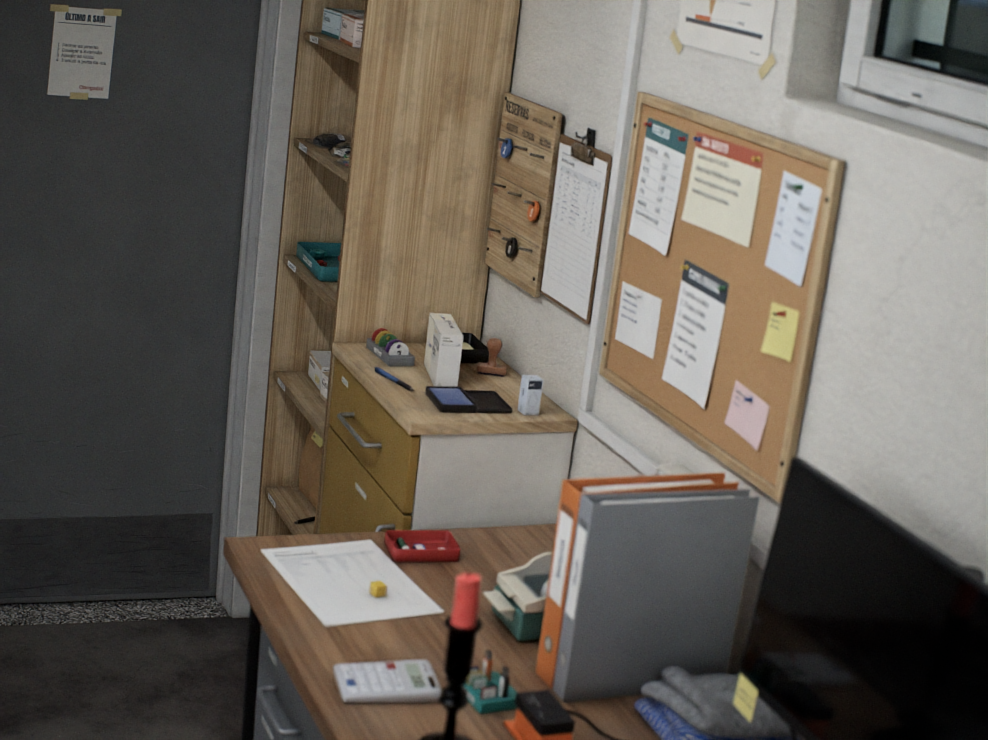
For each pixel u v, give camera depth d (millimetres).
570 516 2263
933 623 1742
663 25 2701
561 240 3044
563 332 3072
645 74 2763
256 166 3788
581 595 2240
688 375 2594
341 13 3458
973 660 1673
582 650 2270
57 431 3844
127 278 3802
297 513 3747
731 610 2354
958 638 1700
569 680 2277
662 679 2343
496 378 3204
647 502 2236
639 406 2783
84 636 3832
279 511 3766
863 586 1867
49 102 3605
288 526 3691
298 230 3728
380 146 3232
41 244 3696
